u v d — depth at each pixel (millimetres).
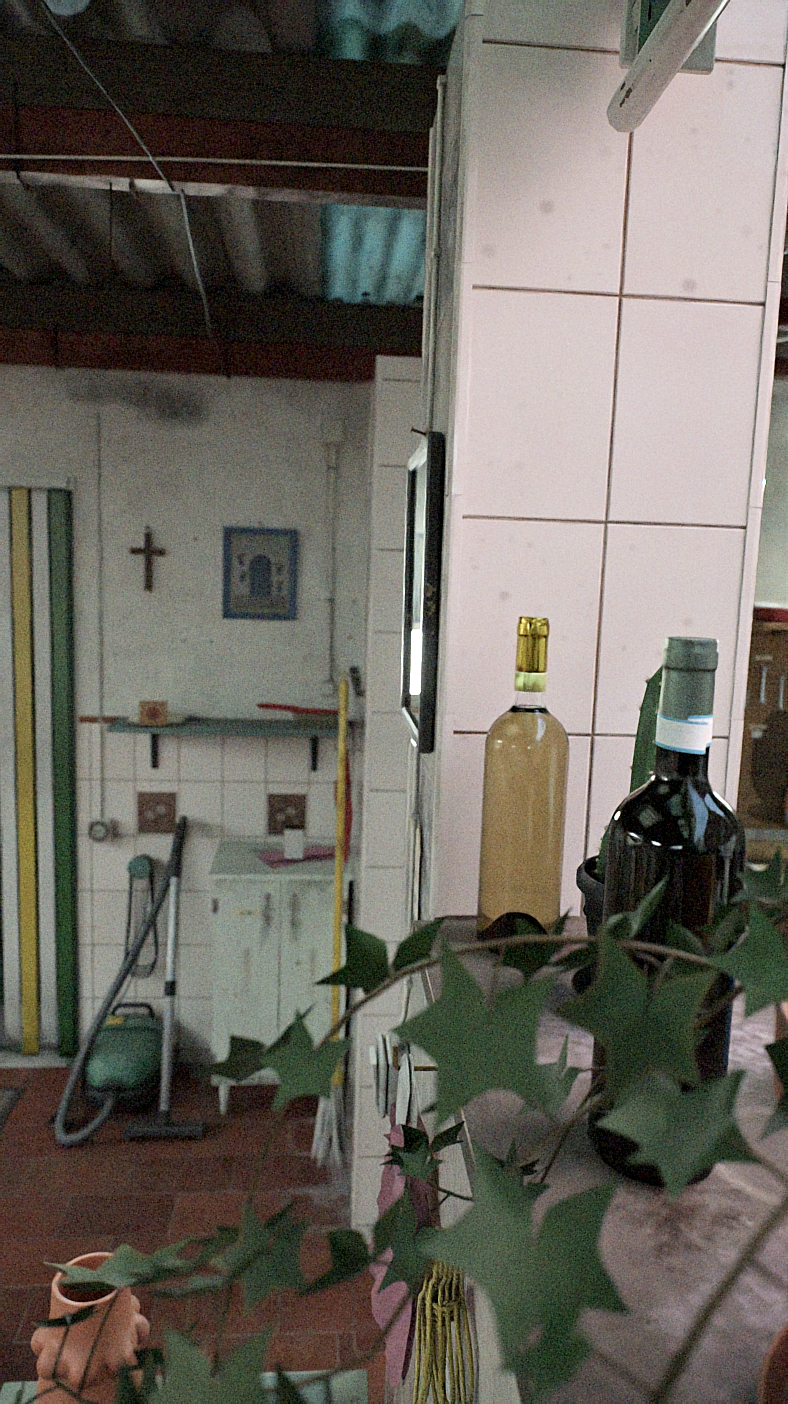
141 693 3235
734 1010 736
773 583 3356
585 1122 579
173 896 3058
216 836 3328
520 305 837
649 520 873
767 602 3364
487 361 842
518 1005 290
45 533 3121
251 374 3017
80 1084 3285
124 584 3180
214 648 3234
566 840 910
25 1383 1222
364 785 2371
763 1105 604
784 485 3310
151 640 3213
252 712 3274
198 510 3166
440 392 937
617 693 894
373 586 2301
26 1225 2581
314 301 2987
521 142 818
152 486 3143
